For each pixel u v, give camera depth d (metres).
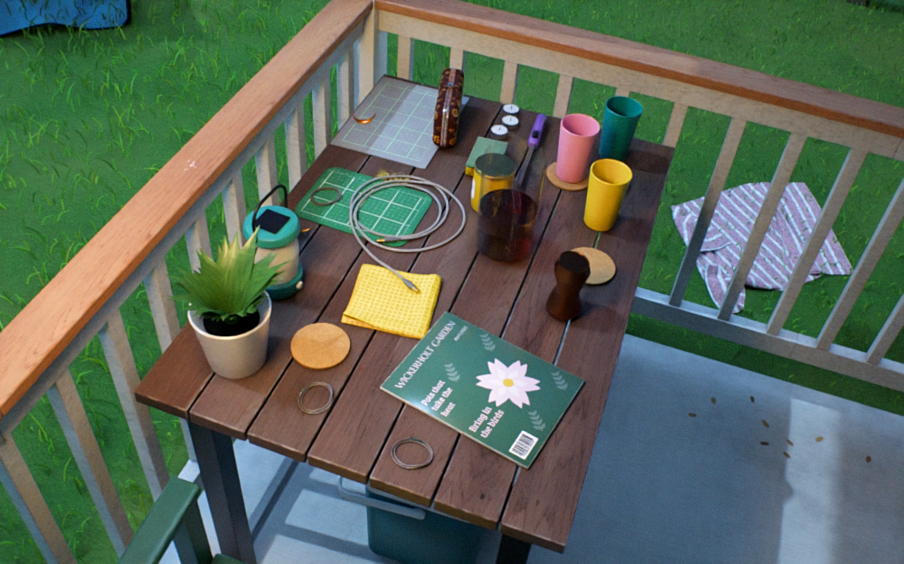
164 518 1.265
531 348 1.460
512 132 1.918
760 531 2.043
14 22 3.401
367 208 1.692
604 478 2.127
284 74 1.695
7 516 1.897
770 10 4.054
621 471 2.145
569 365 1.438
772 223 2.895
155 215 1.369
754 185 3.043
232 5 3.668
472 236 1.656
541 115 1.932
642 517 2.053
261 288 1.297
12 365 1.132
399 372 1.393
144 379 1.356
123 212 1.369
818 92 1.792
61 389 1.253
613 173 1.670
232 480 1.588
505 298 1.542
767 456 2.205
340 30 1.836
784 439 2.248
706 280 2.647
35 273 2.431
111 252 1.301
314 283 1.536
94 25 3.510
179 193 1.412
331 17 1.875
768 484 2.142
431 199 1.725
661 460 2.176
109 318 1.322
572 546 1.986
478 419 1.338
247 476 2.062
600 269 1.605
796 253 2.776
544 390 1.388
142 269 1.376
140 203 1.388
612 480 2.124
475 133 1.905
